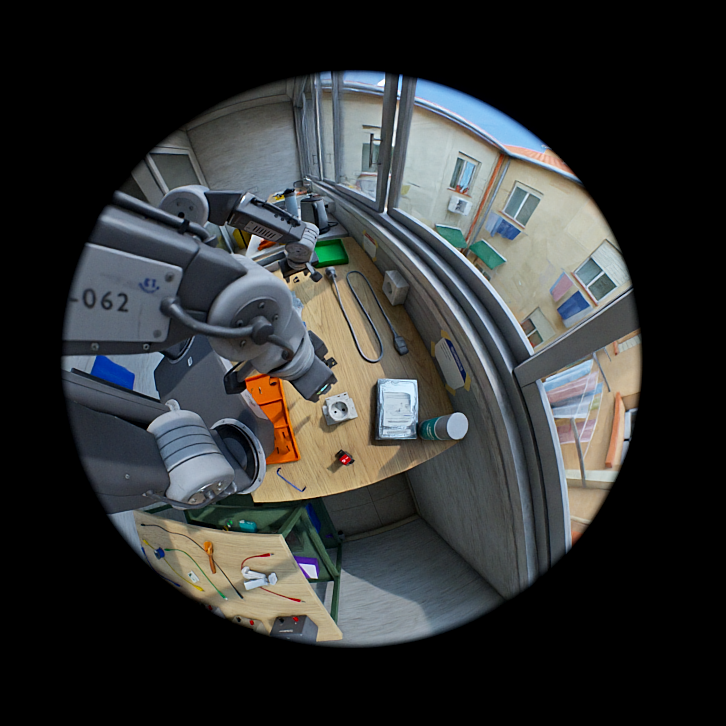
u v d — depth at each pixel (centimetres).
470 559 24.4
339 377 44.3
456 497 40.2
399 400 39.5
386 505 93.9
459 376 35.8
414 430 36.5
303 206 60.5
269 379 43.0
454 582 18.9
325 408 40.5
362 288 57.3
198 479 9.2
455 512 40.1
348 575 39.4
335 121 30.2
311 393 19.8
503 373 25.4
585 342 7.9
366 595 24.5
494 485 23.4
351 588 29.8
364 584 31.6
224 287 6.8
